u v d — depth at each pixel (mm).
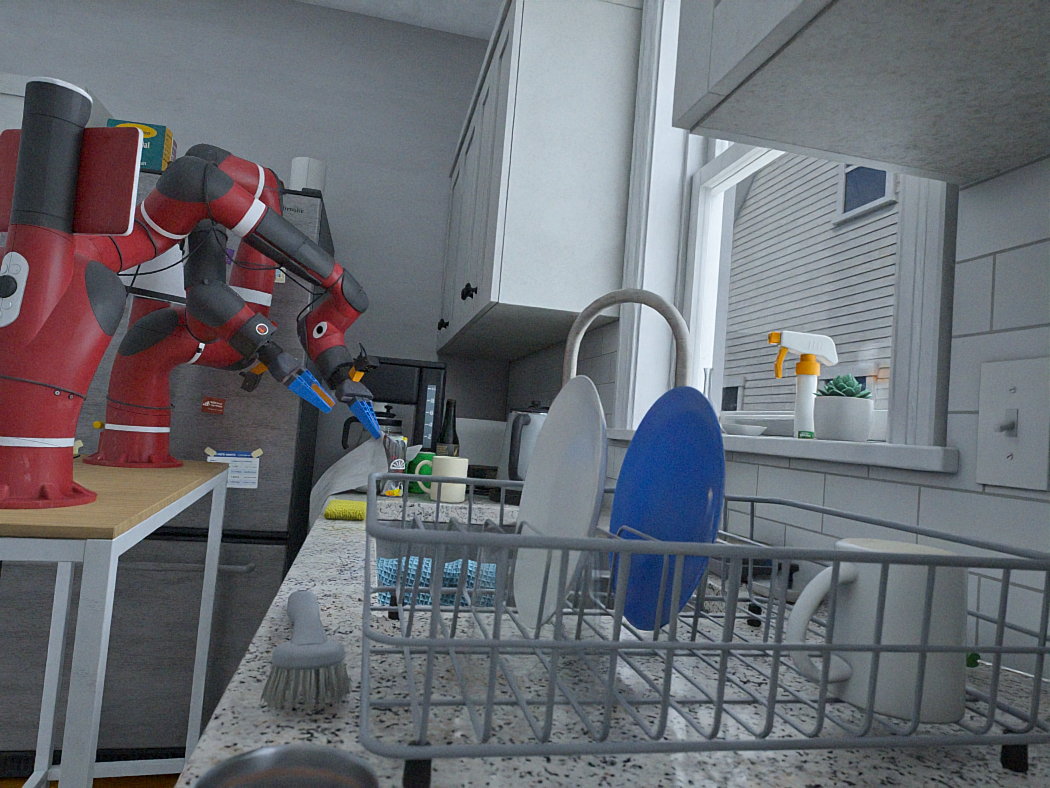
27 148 971
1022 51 463
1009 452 610
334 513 1113
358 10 2854
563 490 562
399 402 1846
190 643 1940
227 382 1985
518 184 1592
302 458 2238
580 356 1940
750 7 499
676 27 1587
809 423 979
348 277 1569
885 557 365
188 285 1513
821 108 562
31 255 963
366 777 273
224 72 2752
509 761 360
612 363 1672
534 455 631
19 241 962
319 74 2834
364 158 2863
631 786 345
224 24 2758
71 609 1878
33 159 970
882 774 380
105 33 2661
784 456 964
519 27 1606
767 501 698
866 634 415
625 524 633
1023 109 538
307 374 1477
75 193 1009
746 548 348
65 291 999
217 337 1494
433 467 1493
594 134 1637
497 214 1584
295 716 392
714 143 1542
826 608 773
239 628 1970
